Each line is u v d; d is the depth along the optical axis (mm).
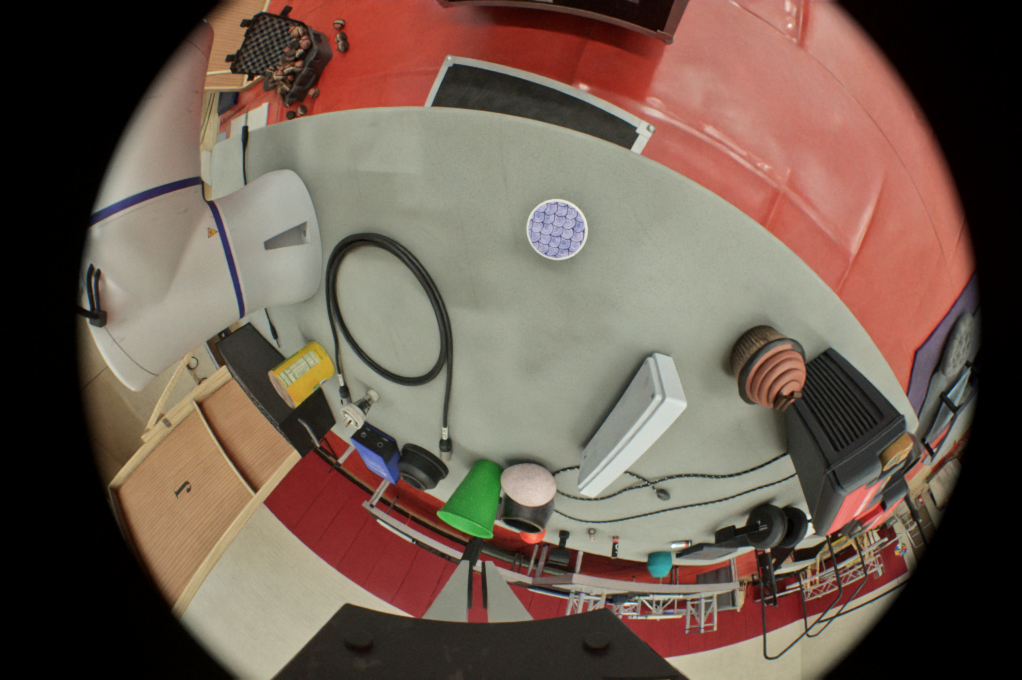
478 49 547
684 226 143
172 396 1931
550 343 219
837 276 542
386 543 3389
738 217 126
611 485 310
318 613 1688
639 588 1528
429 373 278
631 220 153
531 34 488
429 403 318
